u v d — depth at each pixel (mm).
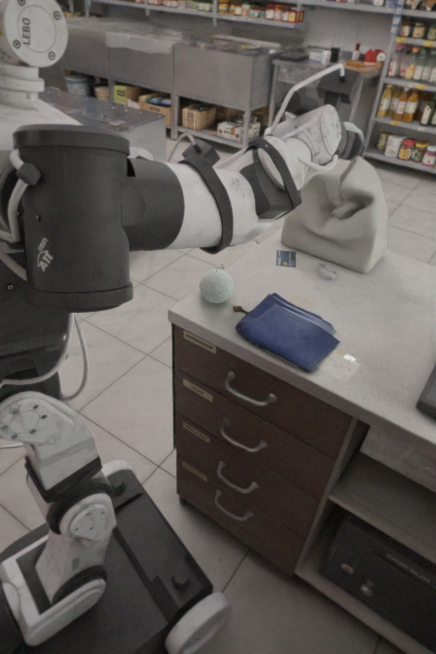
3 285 508
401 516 1056
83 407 1946
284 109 755
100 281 383
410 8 3632
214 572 1450
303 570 1370
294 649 1298
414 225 3506
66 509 891
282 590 1418
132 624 1178
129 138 2477
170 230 439
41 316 575
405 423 811
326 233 1167
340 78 806
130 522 1367
